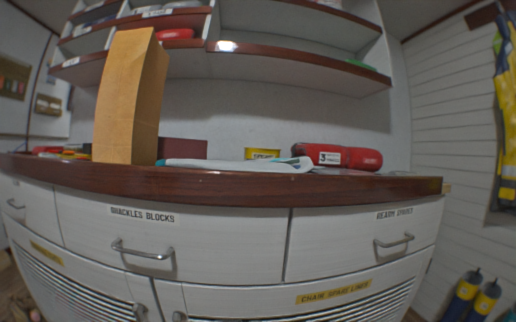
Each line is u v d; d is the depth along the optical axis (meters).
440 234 0.642
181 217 0.273
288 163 0.491
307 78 0.715
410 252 0.353
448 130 0.651
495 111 0.340
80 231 0.241
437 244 0.645
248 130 0.798
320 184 0.287
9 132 0.464
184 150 0.566
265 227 0.292
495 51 0.246
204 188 0.263
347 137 0.865
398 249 0.343
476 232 0.416
